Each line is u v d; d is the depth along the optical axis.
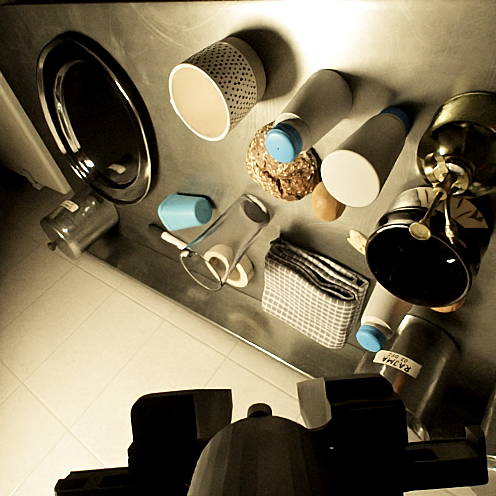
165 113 0.684
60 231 1.005
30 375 0.957
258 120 0.563
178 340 0.936
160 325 0.977
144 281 1.051
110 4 0.592
